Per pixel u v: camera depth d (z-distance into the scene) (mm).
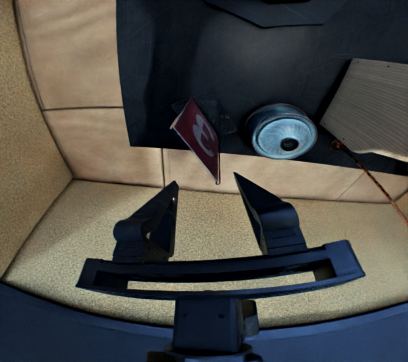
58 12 295
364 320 347
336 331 410
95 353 336
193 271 82
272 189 880
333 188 842
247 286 523
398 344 297
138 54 221
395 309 352
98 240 628
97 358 321
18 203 534
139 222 107
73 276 495
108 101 570
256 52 209
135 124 327
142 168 831
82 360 304
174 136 345
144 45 210
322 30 163
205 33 192
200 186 901
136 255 95
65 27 342
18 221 530
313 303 457
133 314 424
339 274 62
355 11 125
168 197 146
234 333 56
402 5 95
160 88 268
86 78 496
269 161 741
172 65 236
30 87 483
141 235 102
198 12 166
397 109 133
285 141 250
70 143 734
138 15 169
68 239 611
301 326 369
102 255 578
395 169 350
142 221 108
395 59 165
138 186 910
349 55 184
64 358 294
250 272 81
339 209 840
